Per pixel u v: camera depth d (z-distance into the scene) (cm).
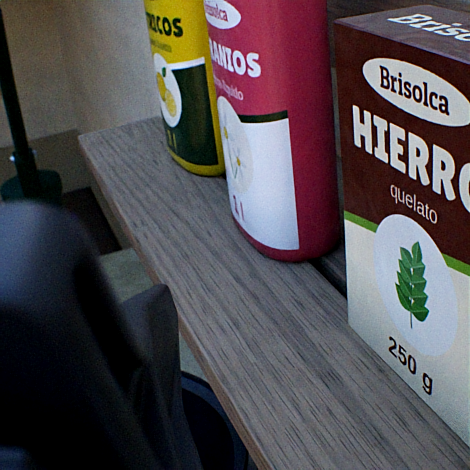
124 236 237.4
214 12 39.7
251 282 42.6
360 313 35.6
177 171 59.4
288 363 35.4
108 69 175.7
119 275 180.2
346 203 33.6
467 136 23.2
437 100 24.3
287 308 39.7
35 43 274.7
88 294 5.8
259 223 43.6
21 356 5.1
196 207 52.7
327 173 41.5
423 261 28.4
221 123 44.9
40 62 278.8
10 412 5.8
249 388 34.1
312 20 36.8
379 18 29.0
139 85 143.1
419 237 28.1
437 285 27.8
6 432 6.1
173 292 42.6
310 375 34.4
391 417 31.0
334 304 39.5
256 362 35.8
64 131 295.2
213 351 37.0
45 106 287.5
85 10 187.4
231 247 46.7
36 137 291.7
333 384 33.6
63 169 302.3
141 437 6.4
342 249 44.8
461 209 24.8
